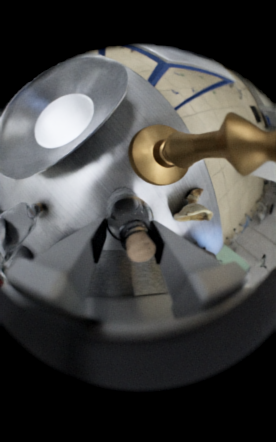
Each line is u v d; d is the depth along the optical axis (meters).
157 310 0.059
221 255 1.684
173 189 0.153
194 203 0.147
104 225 0.072
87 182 0.121
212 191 0.173
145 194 0.147
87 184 0.122
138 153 0.109
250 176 1.367
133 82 0.064
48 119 0.062
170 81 0.472
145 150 0.108
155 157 0.109
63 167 0.104
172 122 0.108
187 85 0.500
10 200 0.087
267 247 1.272
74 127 0.082
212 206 0.189
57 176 0.106
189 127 0.826
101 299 0.060
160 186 0.147
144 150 0.108
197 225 0.198
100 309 0.052
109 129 0.098
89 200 0.131
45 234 0.131
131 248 0.052
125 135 0.107
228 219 1.626
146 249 0.054
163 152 0.095
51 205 0.118
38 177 0.096
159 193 0.151
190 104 0.673
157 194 0.151
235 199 1.468
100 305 0.055
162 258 0.054
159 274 0.097
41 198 0.109
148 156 0.111
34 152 0.069
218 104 0.650
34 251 0.136
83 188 0.123
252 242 1.689
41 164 0.066
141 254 0.055
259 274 1.111
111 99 0.057
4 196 0.078
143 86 0.070
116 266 0.092
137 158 0.112
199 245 0.230
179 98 0.626
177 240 0.052
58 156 0.071
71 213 0.131
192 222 0.191
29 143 0.062
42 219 0.121
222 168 1.138
